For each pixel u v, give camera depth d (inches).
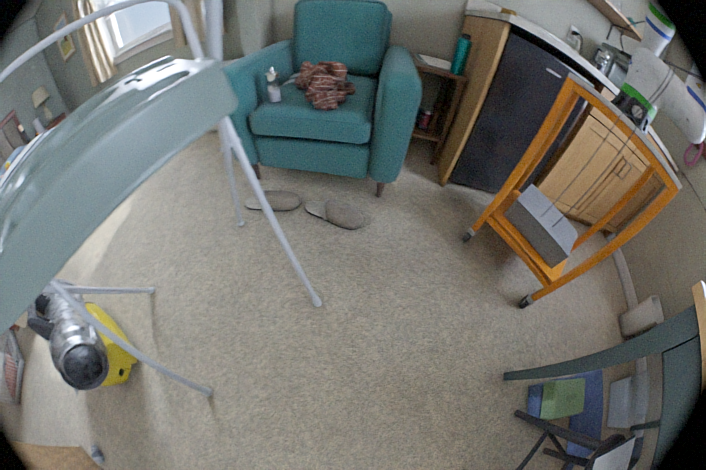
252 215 38.47
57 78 32.36
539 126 27.05
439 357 26.15
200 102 6.83
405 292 31.56
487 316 29.25
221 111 7.97
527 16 22.14
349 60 34.59
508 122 29.01
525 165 21.34
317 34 31.46
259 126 29.39
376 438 20.20
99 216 4.72
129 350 13.93
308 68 29.59
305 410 22.12
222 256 33.58
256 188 19.38
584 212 35.88
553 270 24.28
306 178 44.18
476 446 18.19
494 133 31.67
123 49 37.79
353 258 34.47
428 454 18.45
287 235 36.37
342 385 24.18
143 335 24.62
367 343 27.37
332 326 28.54
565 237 22.95
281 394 23.07
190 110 6.57
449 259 34.88
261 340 26.85
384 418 21.73
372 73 36.72
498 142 32.79
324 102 26.28
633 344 6.30
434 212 40.50
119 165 4.86
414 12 31.25
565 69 17.07
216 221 37.46
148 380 20.91
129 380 20.00
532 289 31.60
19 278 2.03
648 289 20.34
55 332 10.11
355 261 34.19
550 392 17.47
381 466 17.86
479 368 24.84
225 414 20.59
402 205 41.07
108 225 35.83
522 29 15.77
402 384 24.26
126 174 5.21
